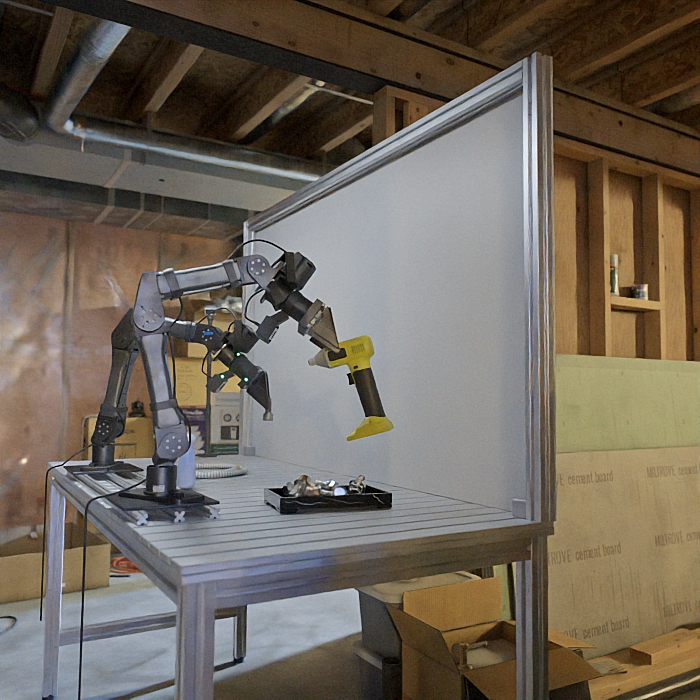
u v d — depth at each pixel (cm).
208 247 505.8
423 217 173.5
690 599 296.3
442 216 166.6
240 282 144.4
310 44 230.0
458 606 214.3
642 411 302.5
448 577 228.4
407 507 145.8
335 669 253.2
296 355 235.0
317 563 104.7
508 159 147.2
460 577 228.6
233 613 257.6
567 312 304.6
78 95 275.0
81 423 453.2
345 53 237.2
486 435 149.4
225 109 374.5
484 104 152.5
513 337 143.5
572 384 281.5
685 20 246.4
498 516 136.0
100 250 465.4
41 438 439.8
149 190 383.8
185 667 94.4
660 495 297.4
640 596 279.9
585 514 271.0
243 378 185.1
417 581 223.1
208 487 173.5
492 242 150.5
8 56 325.4
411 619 189.2
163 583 105.1
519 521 130.8
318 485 144.2
